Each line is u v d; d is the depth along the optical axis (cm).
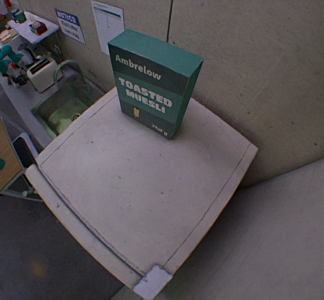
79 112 135.7
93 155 49.2
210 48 42.7
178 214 44.5
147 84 35.6
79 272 145.9
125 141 51.6
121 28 58.5
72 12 68.7
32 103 117.4
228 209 84.2
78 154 49.0
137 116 51.5
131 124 54.0
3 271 128.9
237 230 59.5
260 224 48.6
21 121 209.5
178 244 41.3
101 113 54.9
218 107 58.7
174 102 35.8
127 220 43.0
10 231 151.7
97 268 150.1
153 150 51.1
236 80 45.0
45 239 155.3
